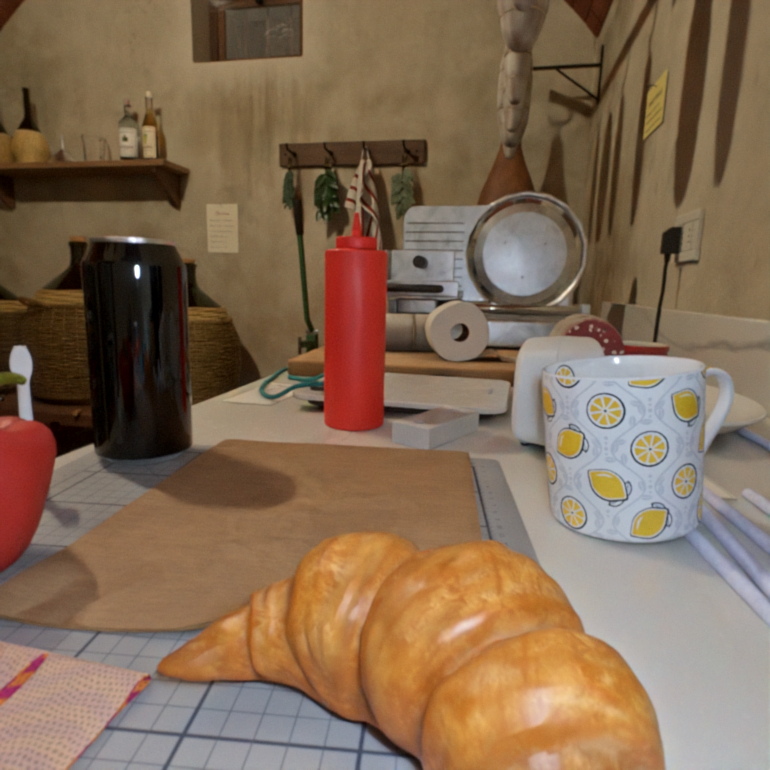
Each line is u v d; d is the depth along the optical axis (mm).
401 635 134
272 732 155
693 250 870
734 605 228
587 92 1916
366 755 148
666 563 262
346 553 164
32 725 153
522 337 1058
